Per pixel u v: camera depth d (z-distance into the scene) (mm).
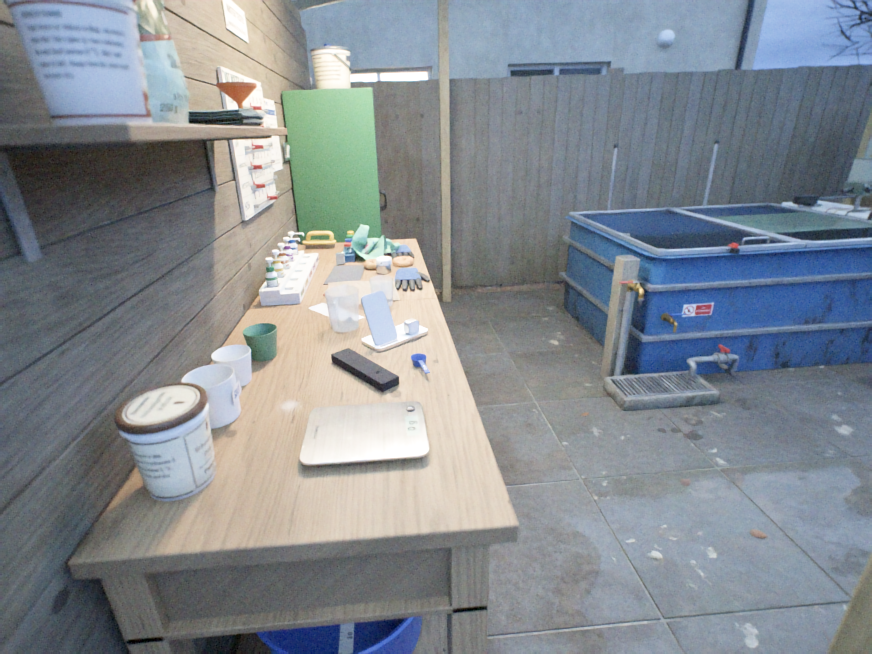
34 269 599
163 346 933
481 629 751
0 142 468
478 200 3967
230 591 706
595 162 3922
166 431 657
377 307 1193
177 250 1020
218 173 1317
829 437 2119
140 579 657
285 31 2478
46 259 621
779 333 2620
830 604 1402
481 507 677
